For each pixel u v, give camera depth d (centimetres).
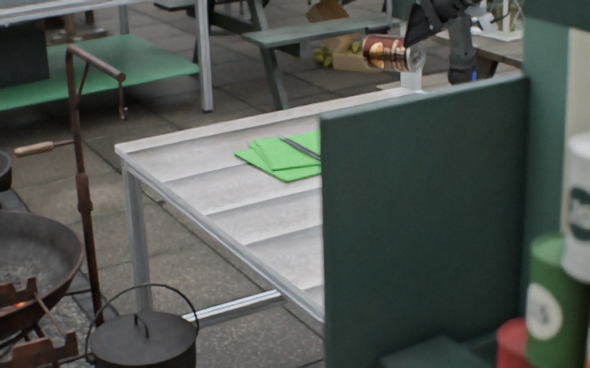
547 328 88.8
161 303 344.5
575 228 82.9
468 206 115.5
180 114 551.2
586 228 81.8
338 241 107.5
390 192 109.1
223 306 294.4
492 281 121.3
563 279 86.4
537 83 113.9
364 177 106.7
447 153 111.6
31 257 283.0
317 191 227.9
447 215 114.3
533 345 91.0
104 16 823.1
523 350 94.6
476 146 113.4
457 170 113.1
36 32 533.8
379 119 105.5
